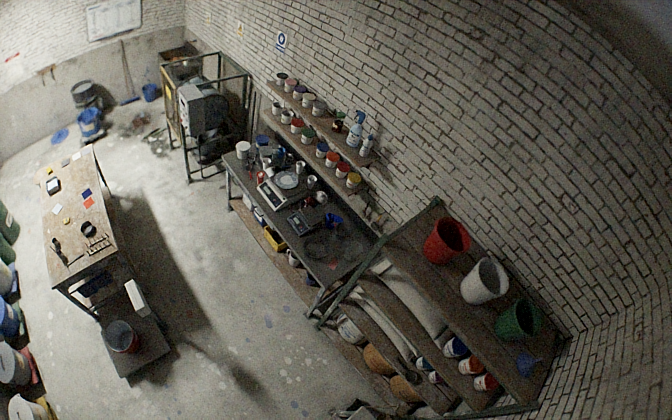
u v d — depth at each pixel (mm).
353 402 2251
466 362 1470
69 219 1694
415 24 1321
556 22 783
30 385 1207
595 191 983
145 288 2346
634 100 657
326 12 1704
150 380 1915
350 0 1520
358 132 1854
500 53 1076
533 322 1212
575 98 896
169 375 2009
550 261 1310
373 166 2083
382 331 2033
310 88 2203
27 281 1830
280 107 2480
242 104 2987
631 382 580
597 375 833
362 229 2461
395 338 1930
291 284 2688
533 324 1206
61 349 1677
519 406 1109
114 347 1754
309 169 2670
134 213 2815
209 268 2742
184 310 2411
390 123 1795
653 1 92
